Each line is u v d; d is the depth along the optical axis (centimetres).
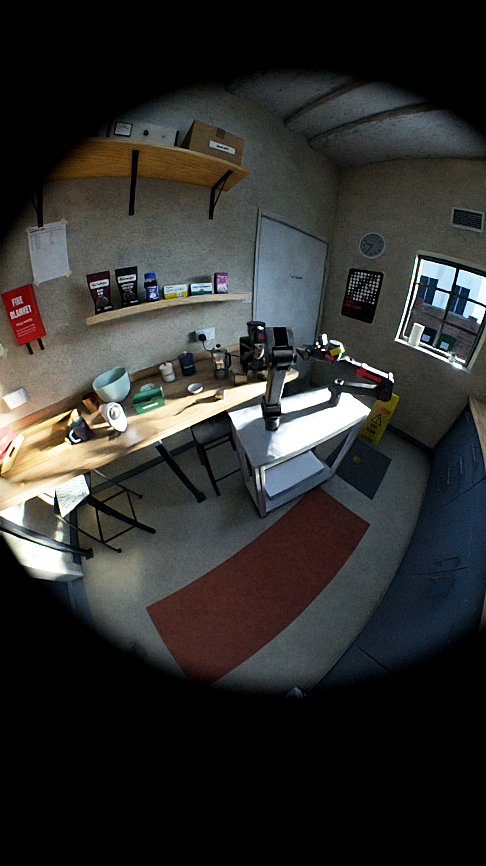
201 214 67.4
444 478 88.3
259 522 98.3
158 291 76.8
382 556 72.5
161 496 98.8
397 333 150.2
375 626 25.3
